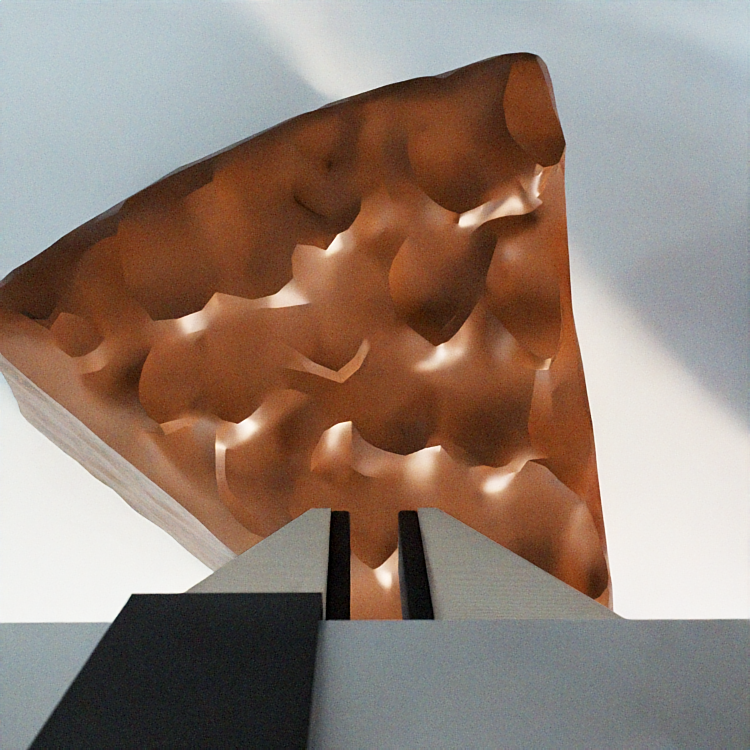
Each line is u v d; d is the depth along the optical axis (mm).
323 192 180
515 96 188
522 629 54
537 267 183
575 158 266
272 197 179
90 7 256
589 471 179
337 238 177
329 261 178
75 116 251
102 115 252
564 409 180
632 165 268
